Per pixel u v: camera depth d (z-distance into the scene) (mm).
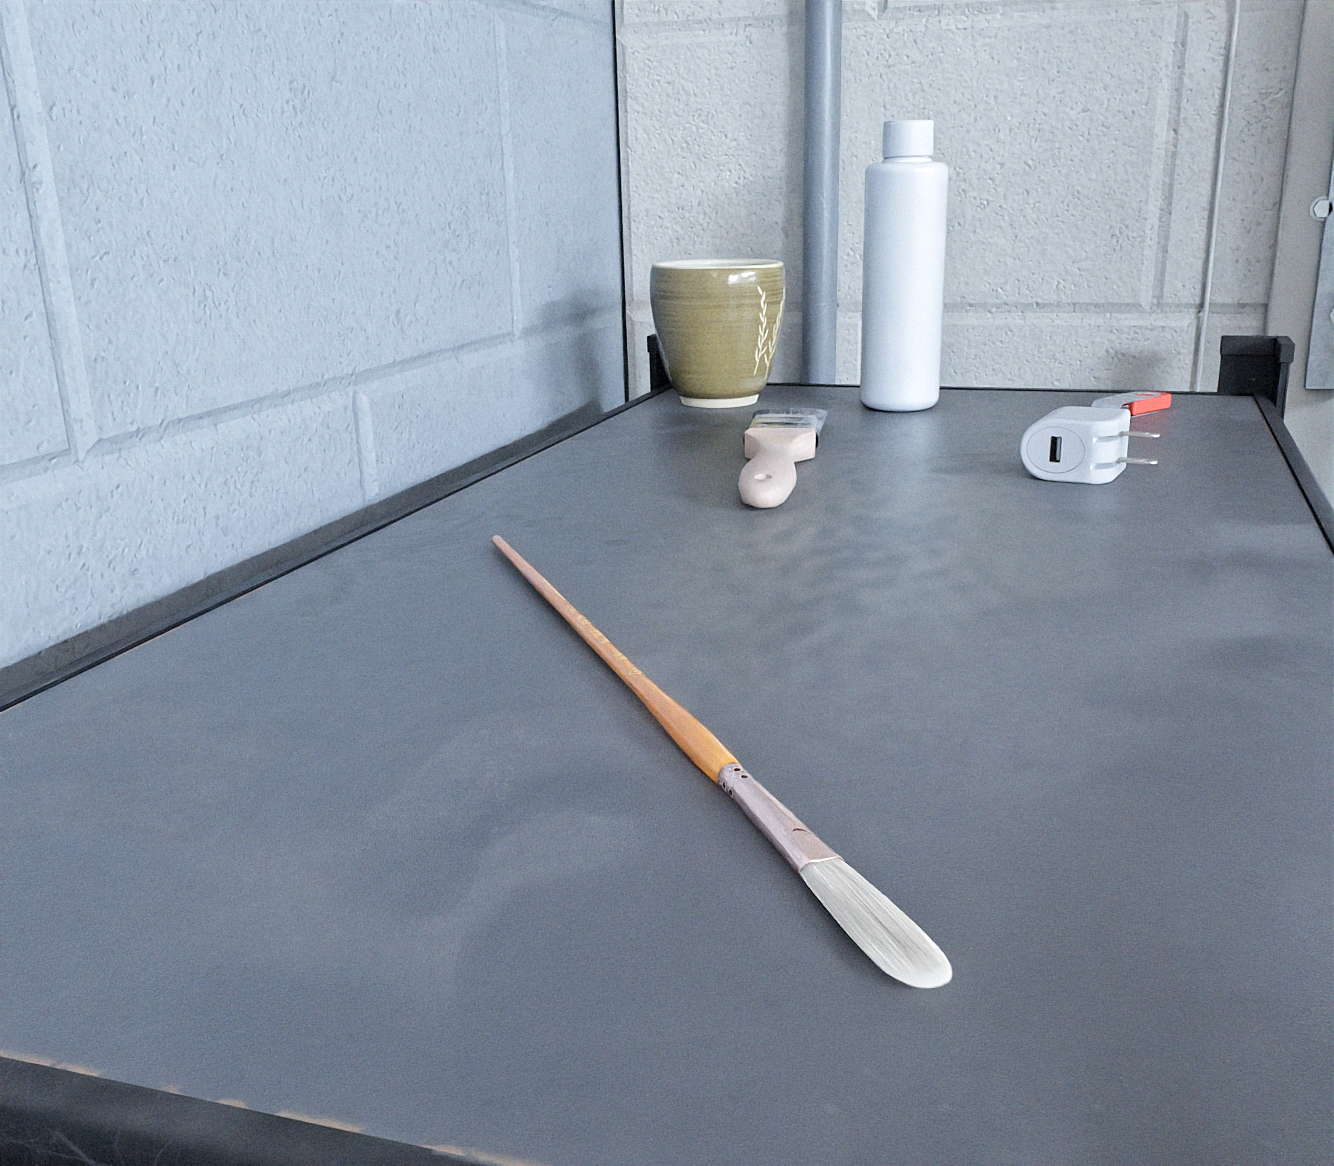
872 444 732
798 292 1027
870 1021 236
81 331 516
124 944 266
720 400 853
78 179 509
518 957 258
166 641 440
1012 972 250
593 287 1009
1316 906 270
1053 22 918
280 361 639
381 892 282
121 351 537
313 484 673
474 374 831
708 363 835
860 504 601
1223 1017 235
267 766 344
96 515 531
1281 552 512
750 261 882
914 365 813
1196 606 452
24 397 491
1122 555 513
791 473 610
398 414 746
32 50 484
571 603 470
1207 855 290
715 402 854
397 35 718
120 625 549
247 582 500
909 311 802
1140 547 523
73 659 525
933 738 352
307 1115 216
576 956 257
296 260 645
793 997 243
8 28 476
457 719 371
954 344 1003
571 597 477
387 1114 216
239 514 618
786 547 535
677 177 1029
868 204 799
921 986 243
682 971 252
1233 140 906
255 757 350
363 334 707
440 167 773
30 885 289
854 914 262
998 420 792
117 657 426
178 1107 217
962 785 325
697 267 815
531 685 395
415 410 764
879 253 799
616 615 456
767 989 246
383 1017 240
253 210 611
